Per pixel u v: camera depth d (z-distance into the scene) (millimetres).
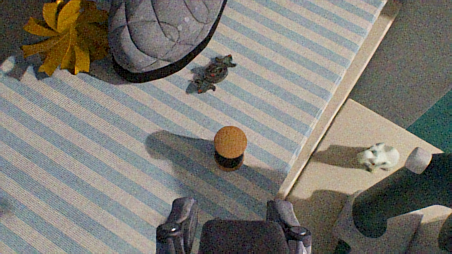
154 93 396
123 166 366
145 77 383
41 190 355
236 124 387
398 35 600
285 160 374
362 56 511
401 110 736
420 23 560
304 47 424
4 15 515
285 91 403
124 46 348
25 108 385
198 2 370
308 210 432
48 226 343
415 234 400
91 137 376
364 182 447
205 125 385
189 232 183
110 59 409
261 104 396
